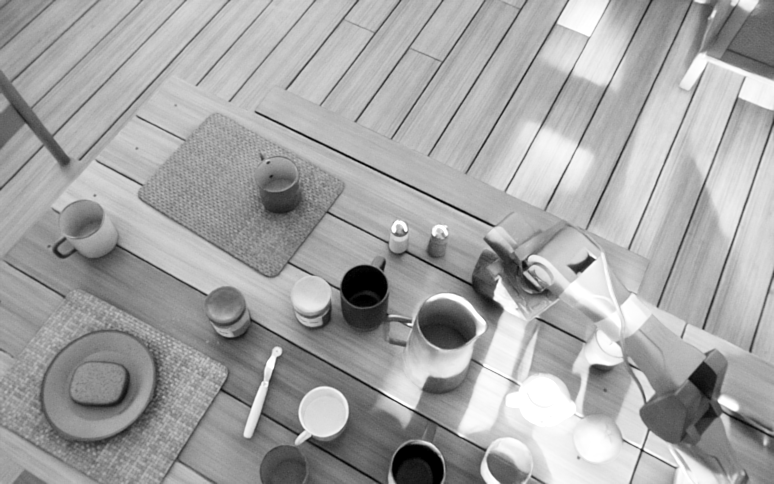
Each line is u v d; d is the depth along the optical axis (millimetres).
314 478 1119
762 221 2242
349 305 1147
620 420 1179
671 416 852
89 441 1118
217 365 1201
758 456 1156
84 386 1155
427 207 1372
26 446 1130
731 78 2534
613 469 1139
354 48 2553
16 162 2270
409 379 1197
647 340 849
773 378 1222
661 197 2275
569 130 2398
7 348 1209
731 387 1212
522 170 2311
